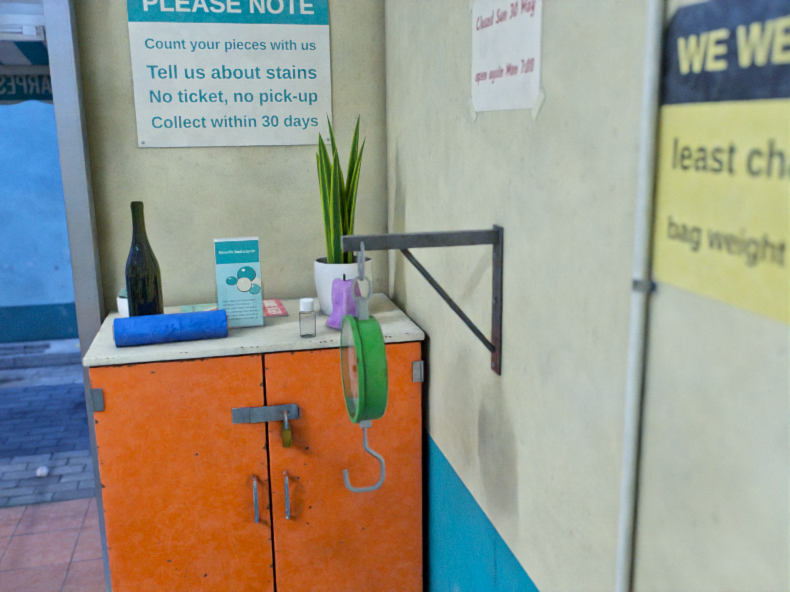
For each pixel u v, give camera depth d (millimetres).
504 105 1219
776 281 644
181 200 1983
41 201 6074
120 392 1613
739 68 673
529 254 1160
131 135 1921
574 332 1027
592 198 954
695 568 787
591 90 939
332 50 1992
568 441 1066
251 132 1984
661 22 771
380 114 2056
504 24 1198
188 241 2008
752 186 666
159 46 1890
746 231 677
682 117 759
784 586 659
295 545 1782
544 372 1133
